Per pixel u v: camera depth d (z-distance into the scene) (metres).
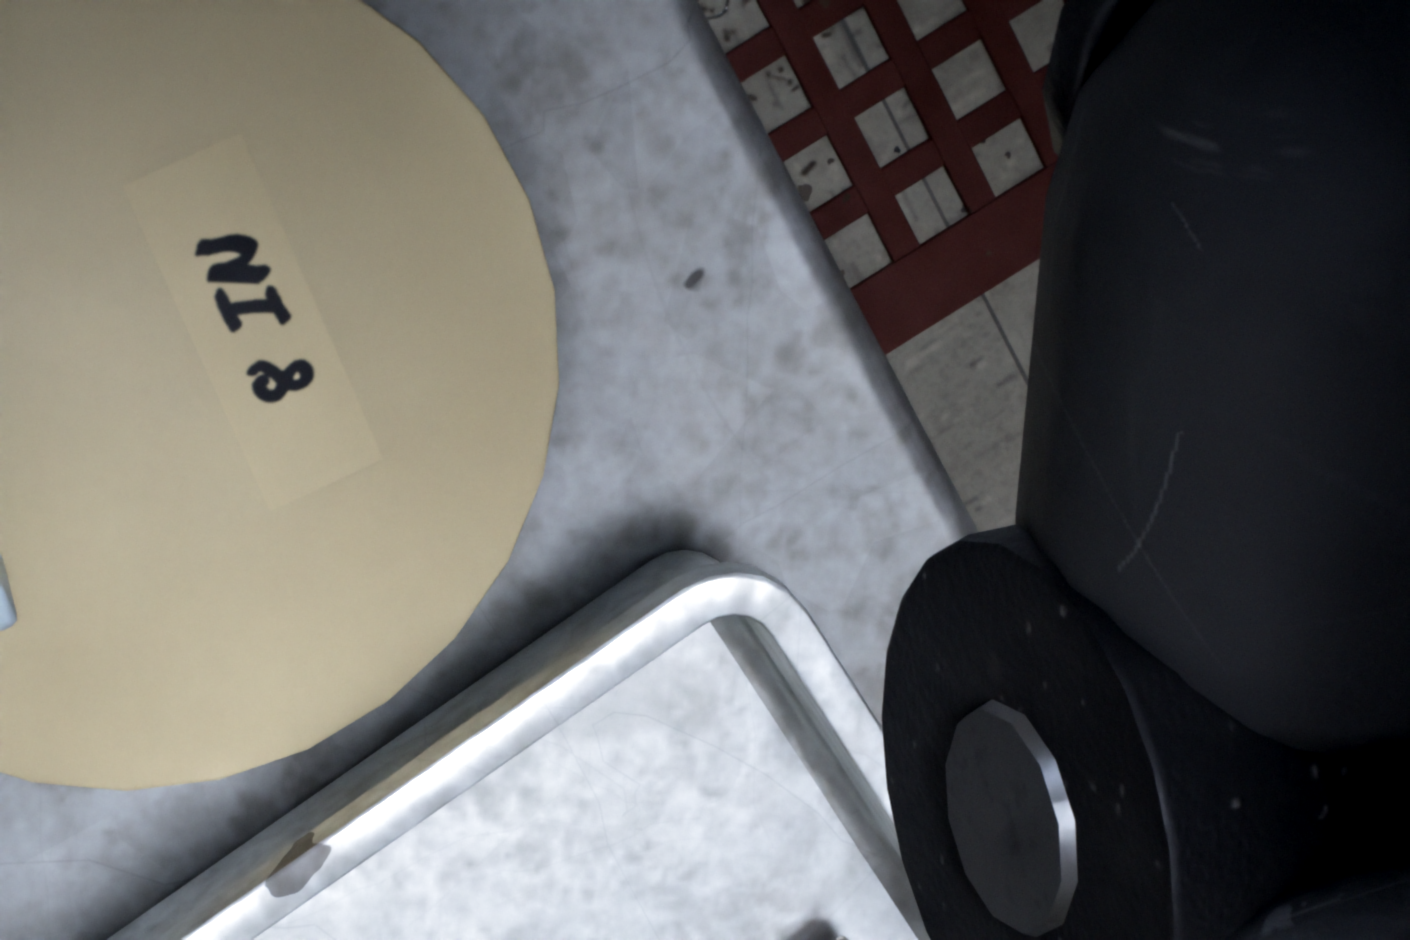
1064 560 0.115
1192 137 0.106
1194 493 0.109
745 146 0.333
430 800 0.323
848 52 1.262
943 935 0.128
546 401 0.332
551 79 0.326
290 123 0.317
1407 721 0.113
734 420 0.341
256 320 0.322
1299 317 0.105
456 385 0.329
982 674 0.120
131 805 0.339
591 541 0.342
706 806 0.353
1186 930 0.112
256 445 0.326
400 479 0.331
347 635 0.334
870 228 1.286
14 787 0.336
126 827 0.340
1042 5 1.274
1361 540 0.109
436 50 0.322
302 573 0.331
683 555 0.339
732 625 0.346
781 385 0.341
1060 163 0.114
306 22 0.314
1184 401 0.108
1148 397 0.109
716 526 0.344
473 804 0.347
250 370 0.323
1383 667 0.111
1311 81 0.105
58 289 0.317
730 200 0.334
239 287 0.320
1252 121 0.105
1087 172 0.110
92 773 0.333
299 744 0.337
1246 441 0.108
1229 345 0.106
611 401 0.338
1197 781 0.112
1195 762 0.112
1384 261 0.104
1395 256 0.104
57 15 0.309
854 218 1.281
